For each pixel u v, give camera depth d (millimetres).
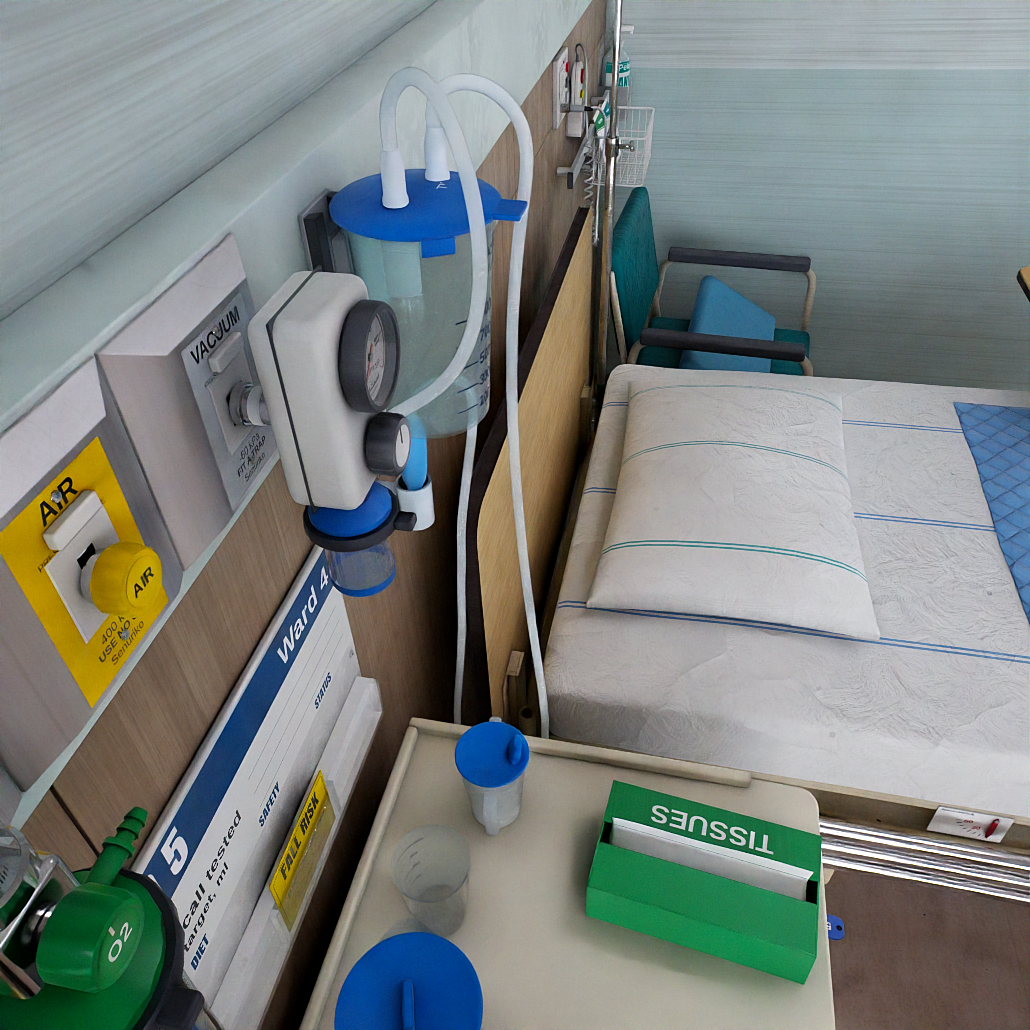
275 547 680
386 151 523
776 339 2408
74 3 431
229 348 455
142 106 489
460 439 1233
